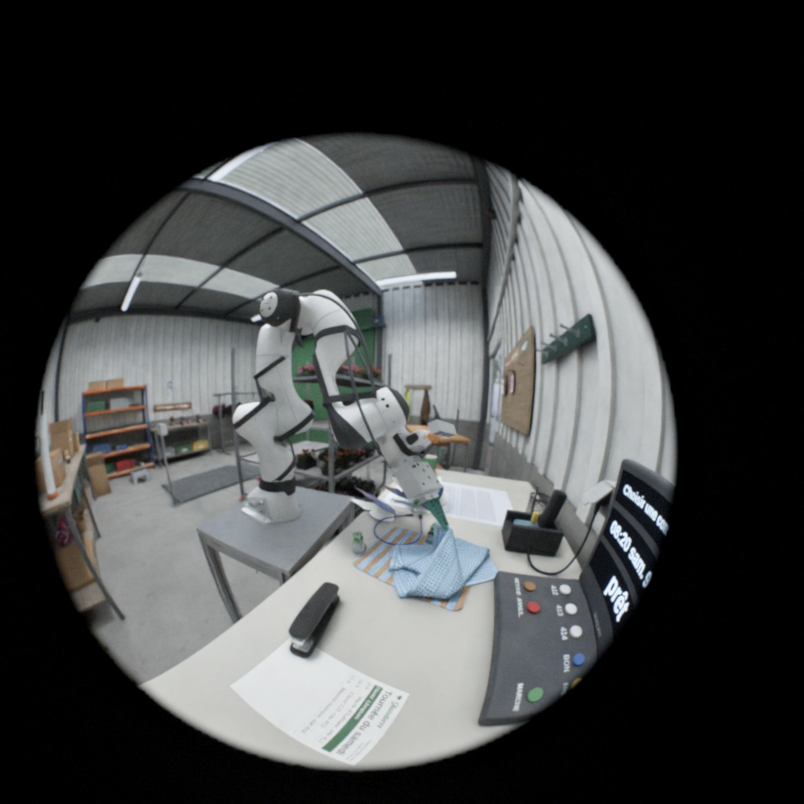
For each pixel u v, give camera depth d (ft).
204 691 0.492
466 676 0.674
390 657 0.853
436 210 5.393
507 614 0.911
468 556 1.528
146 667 1.511
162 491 8.870
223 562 5.103
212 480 10.522
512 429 5.550
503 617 0.898
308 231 6.889
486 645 0.830
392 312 14.564
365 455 8.028
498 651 0.703
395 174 3.605
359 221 6.674
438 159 2.357
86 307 4.977
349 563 1.612
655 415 0.526
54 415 5.030
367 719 0.511
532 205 1.255
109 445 9.087
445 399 14.202
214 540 1.866
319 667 0.786
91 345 6.965
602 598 0.597
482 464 13.547
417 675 0.733
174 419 14.334
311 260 10.002
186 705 0.349
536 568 1.318
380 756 0.291
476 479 3.484
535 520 1.602
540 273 2.383
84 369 6.980
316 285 13.533
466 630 0.962
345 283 13.416
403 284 13.381
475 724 0.375
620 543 0.625
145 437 12.321
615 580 0.546
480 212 4.790
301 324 1.784
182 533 6.012
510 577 1.197
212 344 16.106
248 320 18.386
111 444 9.905
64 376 5.412
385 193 4.752
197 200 3.160
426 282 12.738
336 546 1.821
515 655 0.639
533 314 3.302
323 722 0.487
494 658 0.689
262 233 6.783
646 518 0.435
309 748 0.328
